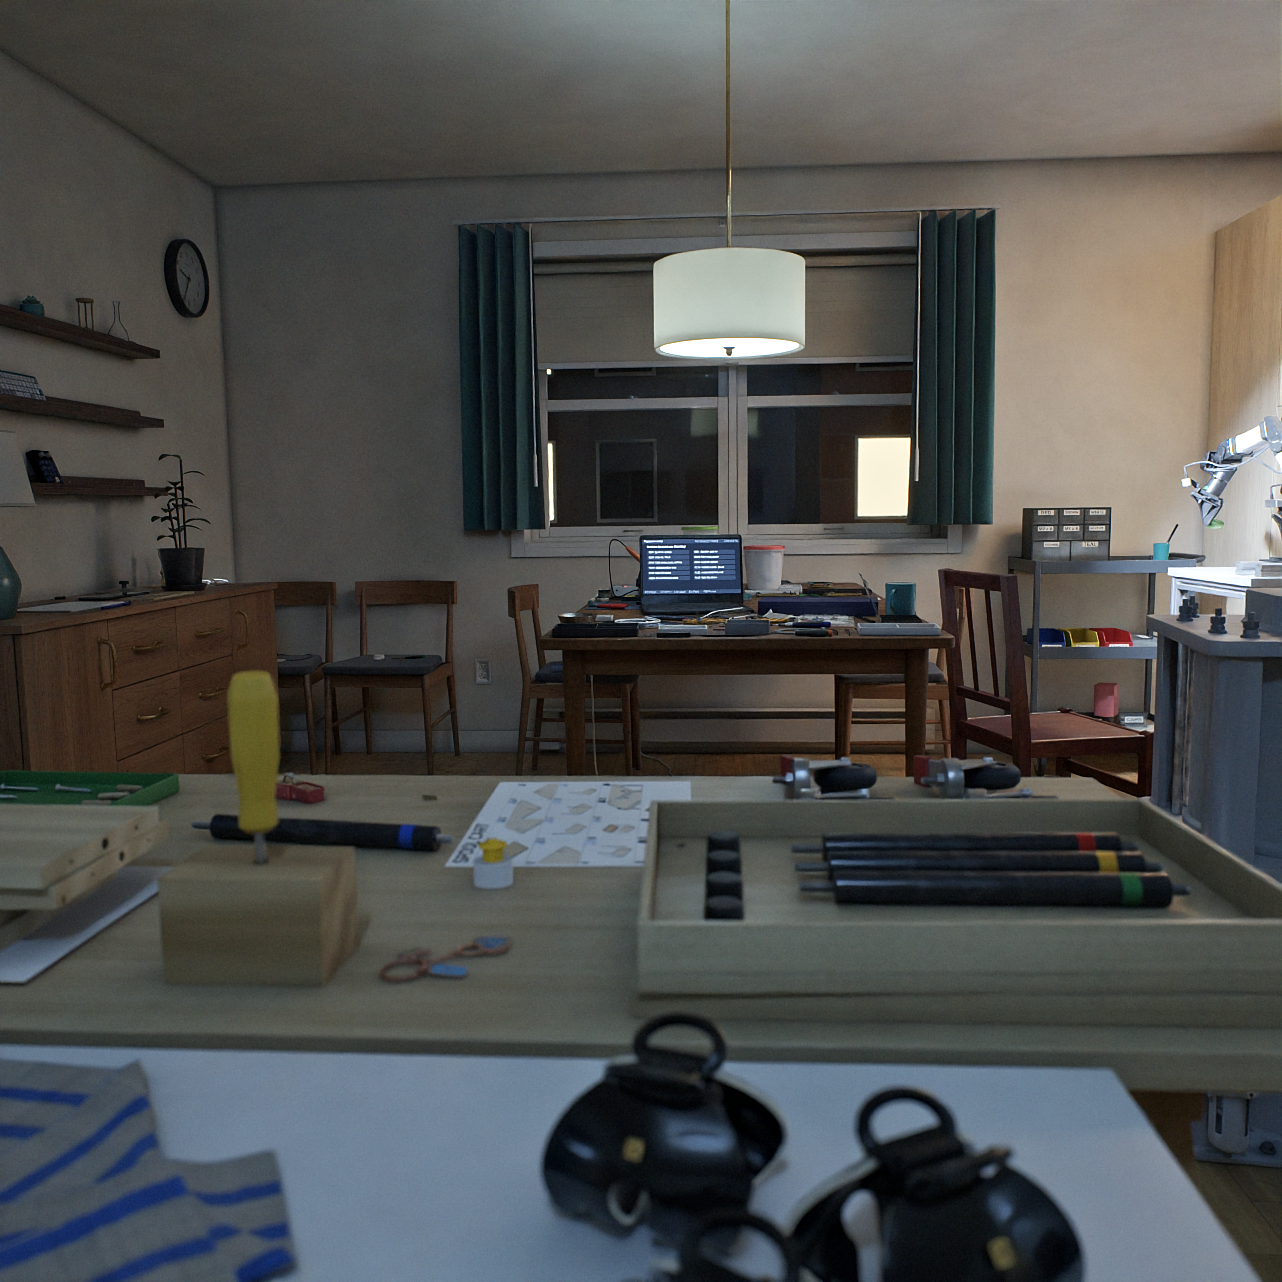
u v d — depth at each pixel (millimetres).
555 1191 466
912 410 4671
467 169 4622
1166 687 2092
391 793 1207
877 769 4586
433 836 990
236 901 712
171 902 715
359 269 4815
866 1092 577
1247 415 4301
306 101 3831
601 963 747
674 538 3541
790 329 2886
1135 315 4623
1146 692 4741
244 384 4906
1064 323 4645
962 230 4580
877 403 4896
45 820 864
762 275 2821
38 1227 468
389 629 4989
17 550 3450
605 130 4169
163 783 1191
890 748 4890
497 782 1250
